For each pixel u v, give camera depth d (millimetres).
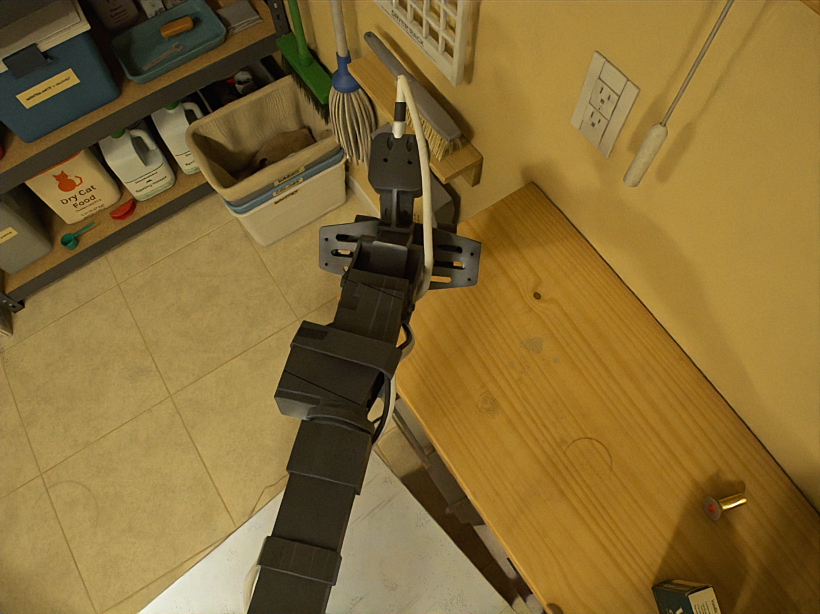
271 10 1448
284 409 368
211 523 1503
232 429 1606
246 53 1517
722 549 634
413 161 441
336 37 1099
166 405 1638
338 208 1893
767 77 427
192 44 1506
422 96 927
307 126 1804
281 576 301
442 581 670
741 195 516
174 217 1898
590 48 588
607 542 643
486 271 787
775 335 571
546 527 652
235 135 1673
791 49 396
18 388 1667
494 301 769
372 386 381
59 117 1376
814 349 531
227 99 1812
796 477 655
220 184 1495
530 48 679
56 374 1683
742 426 691
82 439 1601
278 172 1515
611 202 707
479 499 667
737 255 562
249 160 1766
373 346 360
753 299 574
